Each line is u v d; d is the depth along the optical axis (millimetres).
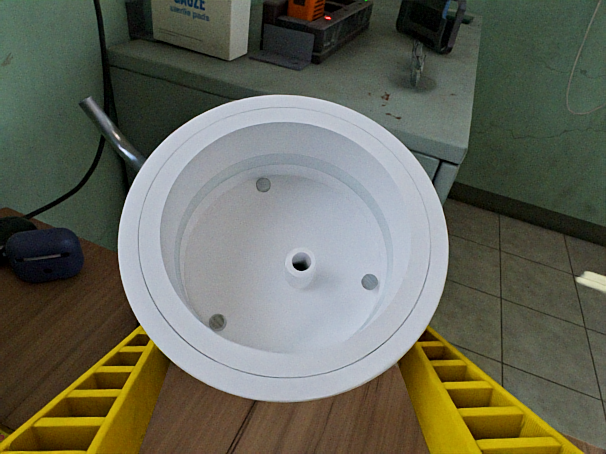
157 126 497
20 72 388
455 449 74
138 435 86
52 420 74
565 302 1506
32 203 451
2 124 389
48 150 448
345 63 529
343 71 501
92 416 82
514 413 77
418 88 488
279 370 76
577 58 1447
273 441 261
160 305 79
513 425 78
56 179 472
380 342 80
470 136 1780
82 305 324
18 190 429
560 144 1662
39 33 393
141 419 88
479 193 1911
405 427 280
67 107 453
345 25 562
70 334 302
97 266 358
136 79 469
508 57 1559
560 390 1201
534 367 1255
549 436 72
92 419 74
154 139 511
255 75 449
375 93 453
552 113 1610
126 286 80
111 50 459
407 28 696
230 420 268
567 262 1701
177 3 459
